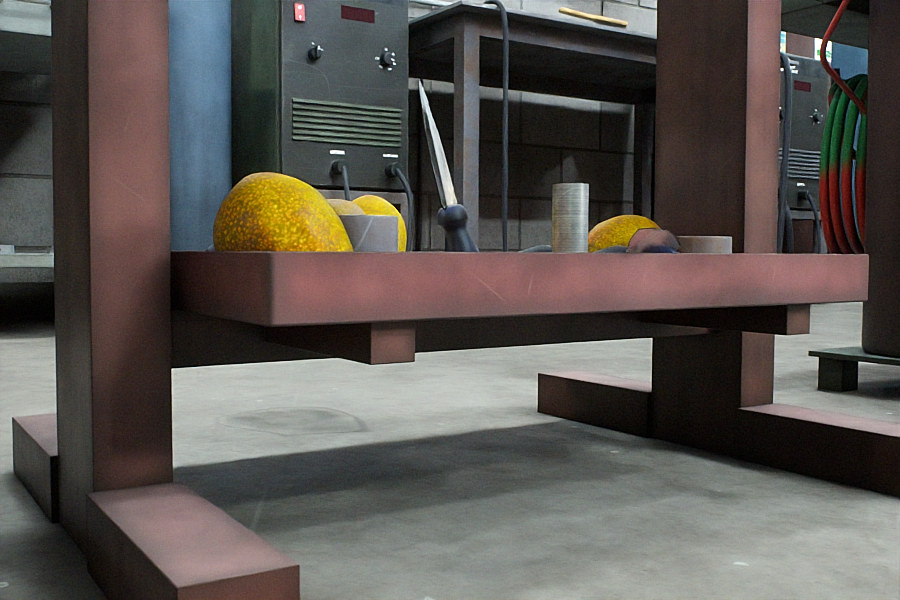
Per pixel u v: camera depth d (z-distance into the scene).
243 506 0.727
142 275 0.586
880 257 1.278
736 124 0.897
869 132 1.308
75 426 0.617
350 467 0.860
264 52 2.441
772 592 0.546
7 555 0.604
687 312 0.817
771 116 0.907
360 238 0.619
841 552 0.619
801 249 3.817
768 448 0.868
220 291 0.547
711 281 0.666
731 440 0.911
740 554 0.615
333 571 0.580
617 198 3.838
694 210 0.944
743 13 0.886
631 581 0.565
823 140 1.467
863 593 0.544
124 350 0.582
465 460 0.892
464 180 2.530
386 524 0.681
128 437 0.585
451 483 0.803
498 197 3.515
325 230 0.546
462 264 0.549
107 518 0.523
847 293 0.755
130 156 0.578
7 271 2.600
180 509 0.538
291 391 1.323
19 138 2.601
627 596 0.540
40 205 2.640
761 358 0.915
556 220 0.740
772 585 0.558
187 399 1.246
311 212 0.544
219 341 0.646
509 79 3.340
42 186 2.640
